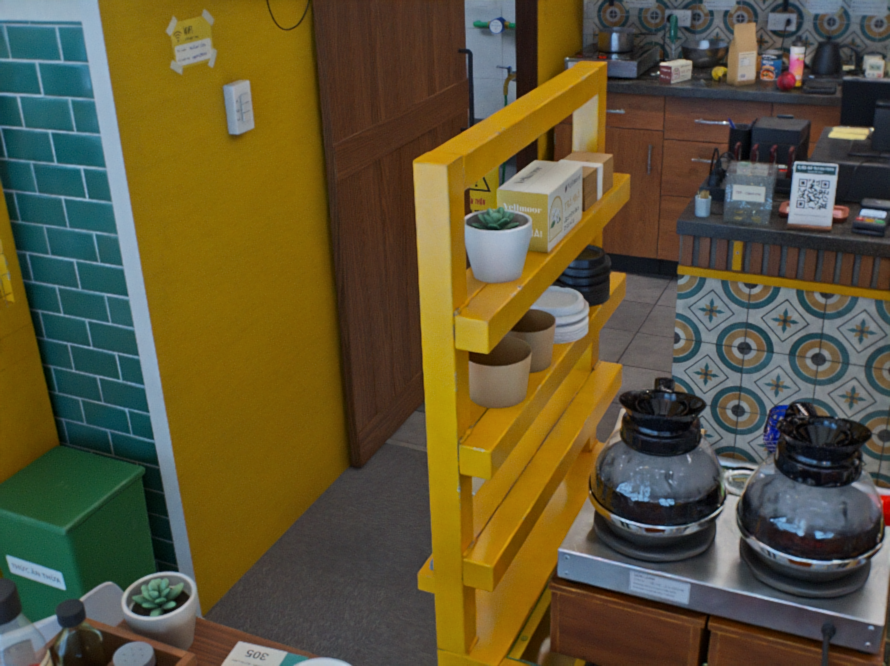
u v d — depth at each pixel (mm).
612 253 4880
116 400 2546
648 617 1220
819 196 2623
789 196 2899
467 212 3902
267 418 2913
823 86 4153
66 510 2335
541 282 1231
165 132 2336
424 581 1539
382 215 3271
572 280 1491
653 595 1206
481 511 1326
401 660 2584
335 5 2828
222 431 2719
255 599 2818
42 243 2433
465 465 1177
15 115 2305
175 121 2362
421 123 3415
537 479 1387
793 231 2640
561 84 1364
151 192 2323
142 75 2238
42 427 2598
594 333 1490
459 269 1100
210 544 2744
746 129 3197
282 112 2755
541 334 1296
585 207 1396
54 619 1519
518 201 1247
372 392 3391
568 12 4779
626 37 4614
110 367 2507
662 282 4742
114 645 1076
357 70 2992
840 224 2676
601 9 4936
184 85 2371
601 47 4669
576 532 1267
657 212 4631
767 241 2670
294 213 2885
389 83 3182
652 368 3974
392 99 3216
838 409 2836
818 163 2606
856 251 2584
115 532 2437
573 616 1268
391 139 3237
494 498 1351
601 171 1432
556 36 4674
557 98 1312
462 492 1208
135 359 2458
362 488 3295
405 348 3575
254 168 2676
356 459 3378
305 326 3030
